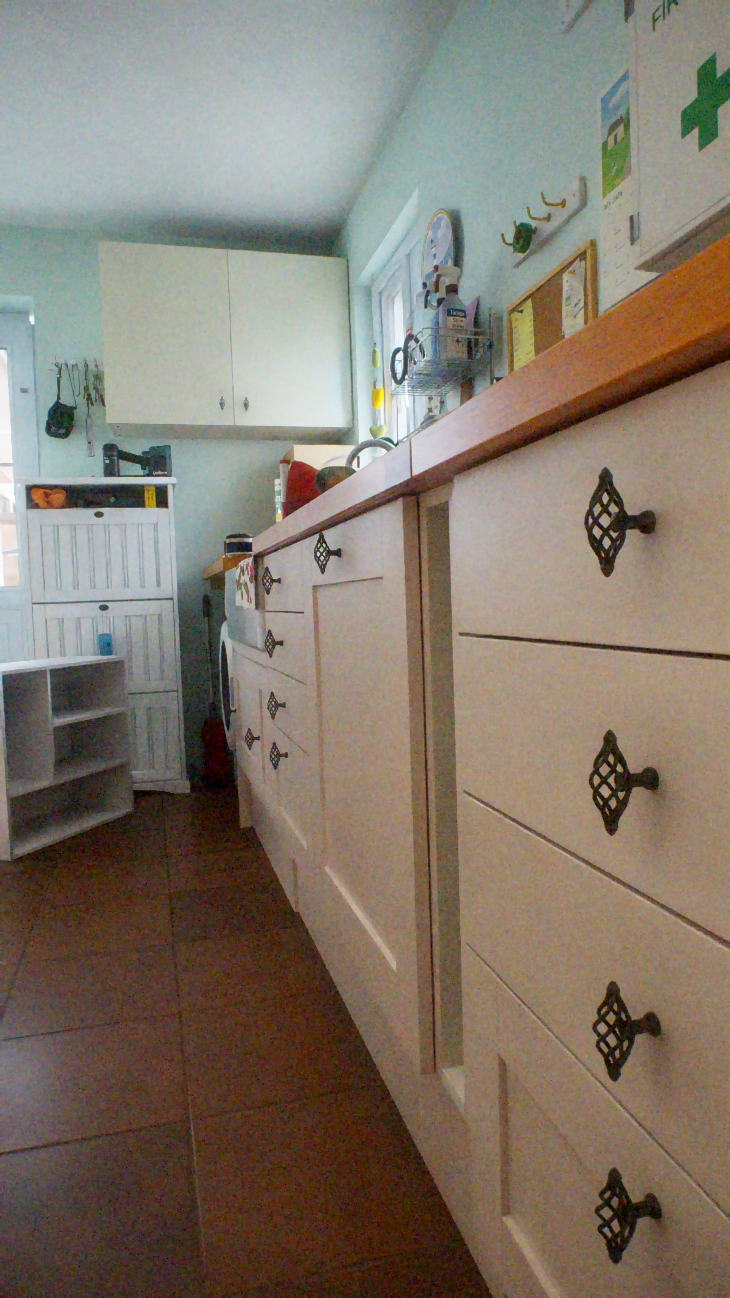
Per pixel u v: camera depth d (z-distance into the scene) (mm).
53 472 3454
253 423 3367
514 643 633
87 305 3454
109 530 3219
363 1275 915
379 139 2836
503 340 2033
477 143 2120
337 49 2356
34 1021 1515
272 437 3627
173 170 2990
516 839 647
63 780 2708
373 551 1003
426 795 913
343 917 1273
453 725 889
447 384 2221
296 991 1602
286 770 1801
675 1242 463
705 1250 437
